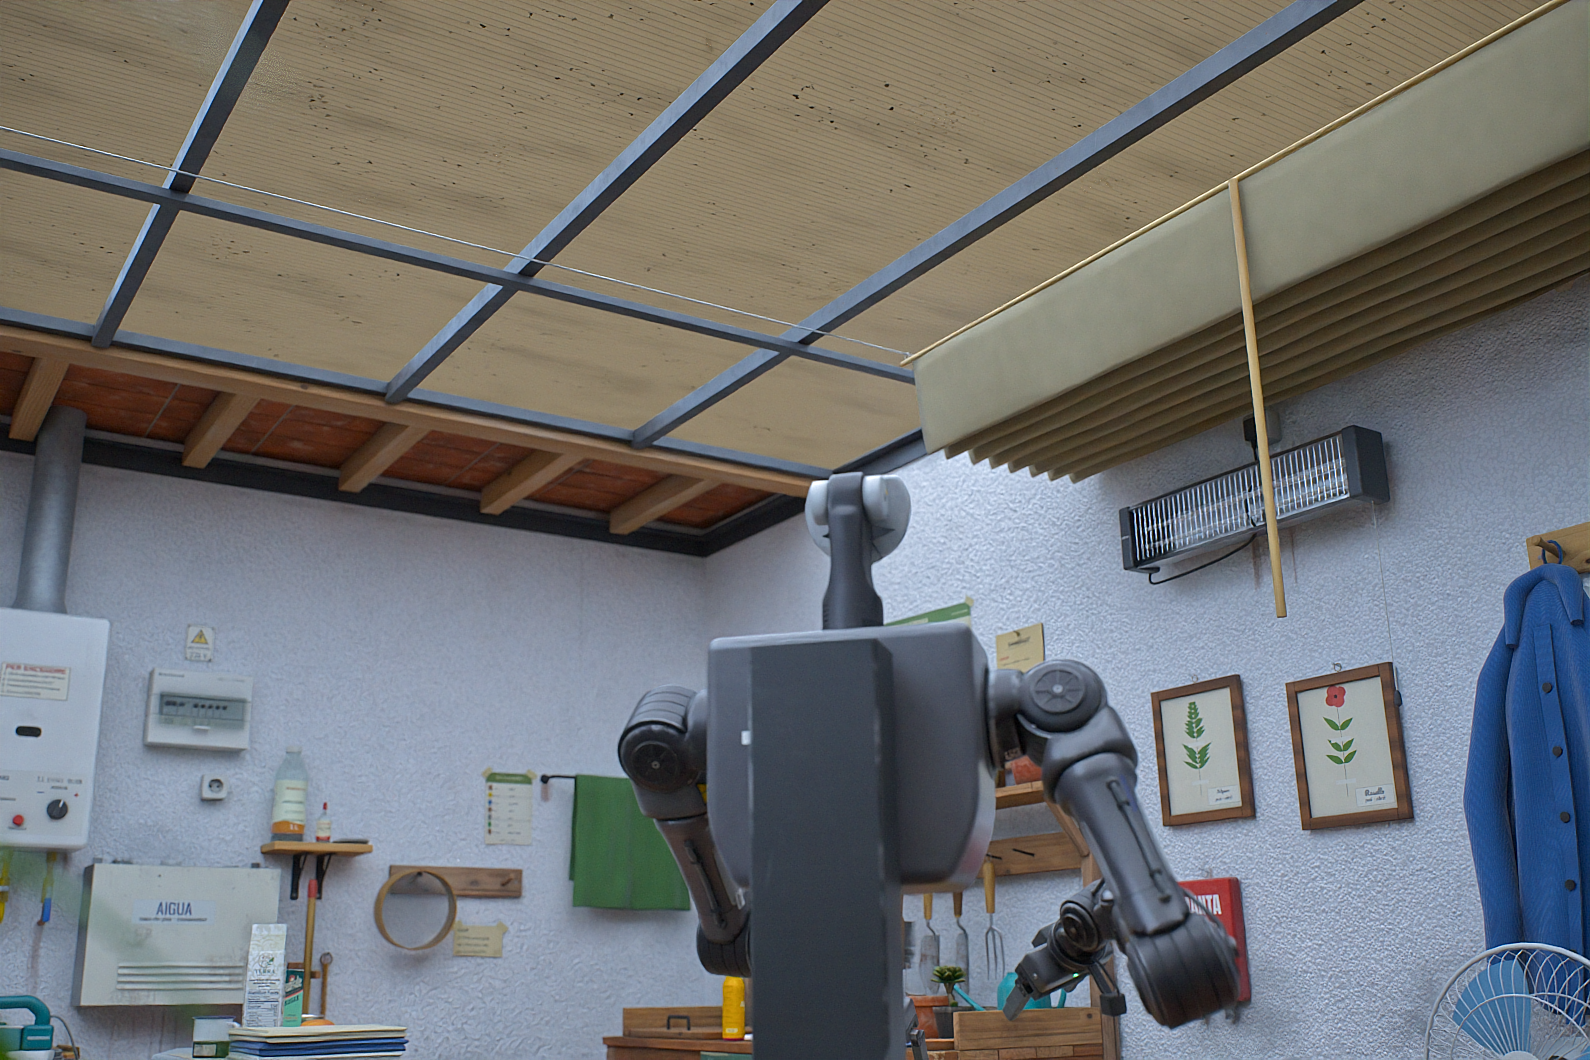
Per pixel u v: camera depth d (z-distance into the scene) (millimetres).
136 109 2571
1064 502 3656
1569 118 2128
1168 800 3216
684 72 2500
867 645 1488
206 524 4248
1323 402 3047
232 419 3873
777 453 4315
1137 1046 3214
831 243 3091
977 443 3269
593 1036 4490
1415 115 2334
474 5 2317
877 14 2357
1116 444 3335
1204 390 2987
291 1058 2733
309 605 4350
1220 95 2587
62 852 3785
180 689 4030
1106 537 3517
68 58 2425
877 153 2756
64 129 2626
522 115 2615
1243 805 3044
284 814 4066
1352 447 2824
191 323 3407
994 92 2570
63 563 3881
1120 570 3462
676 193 2884
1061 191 2899
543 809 4584
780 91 2558
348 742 4313
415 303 3329
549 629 4745
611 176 2756
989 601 3838
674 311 3392
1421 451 2836
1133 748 1576
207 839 4041
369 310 3359
